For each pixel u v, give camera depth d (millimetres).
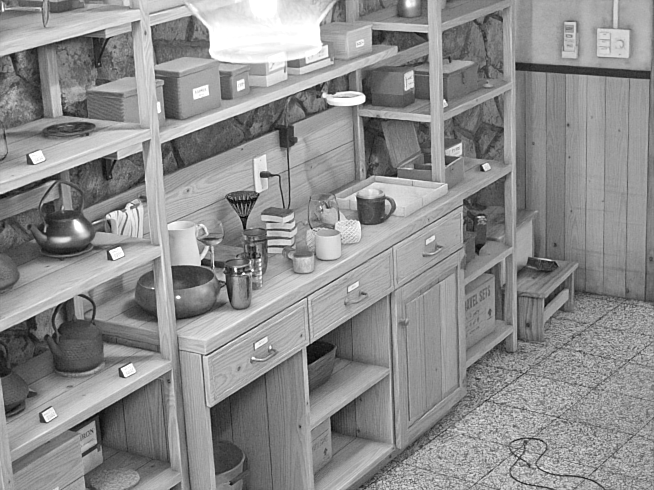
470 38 6093
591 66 6262
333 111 5190
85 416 3685
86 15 3598
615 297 6504
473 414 5412
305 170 5081
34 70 3913
